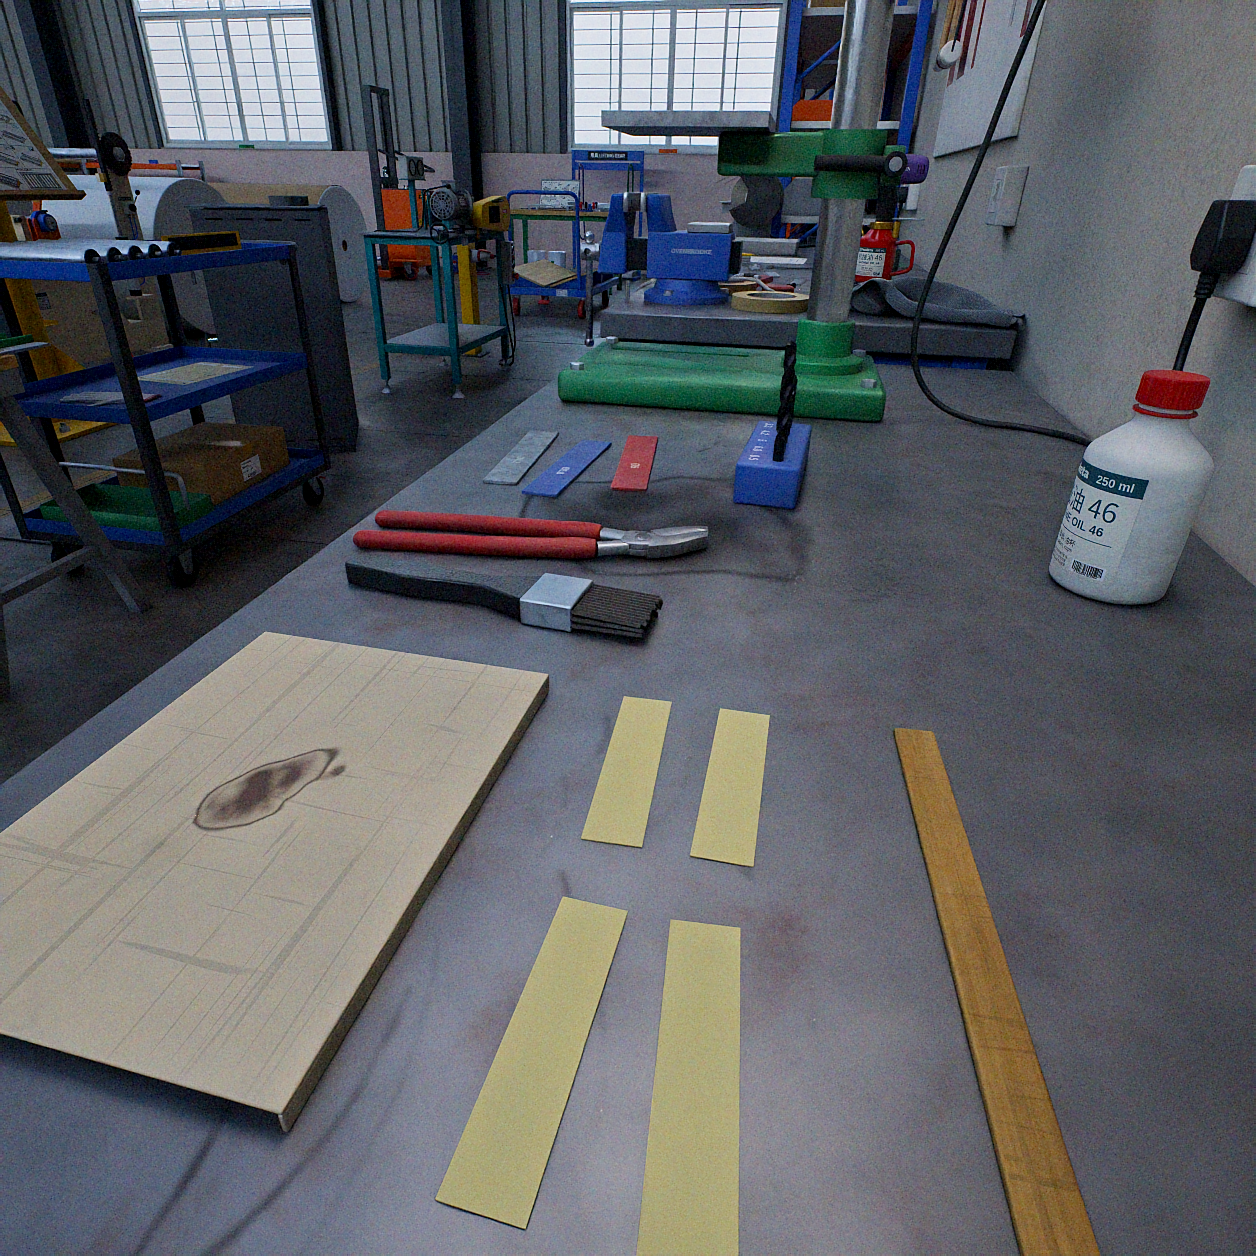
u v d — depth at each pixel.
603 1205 0.196
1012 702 0.394
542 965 0.256
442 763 0.329
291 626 0.449
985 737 0.368
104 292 1.820
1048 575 0.527
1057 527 0.604
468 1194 0.197
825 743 0.362
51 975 0.239
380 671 0.391
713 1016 0.241
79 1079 0.221
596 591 0.464
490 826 0.312
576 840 0.306
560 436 0.801
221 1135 0.209
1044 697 0.399
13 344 1.678
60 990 0.234
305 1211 0.194
